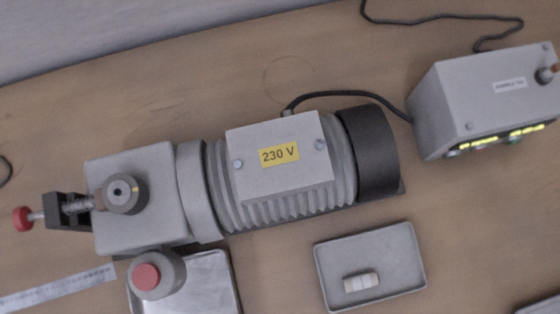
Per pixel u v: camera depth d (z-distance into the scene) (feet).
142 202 1.426
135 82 2.121
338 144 1.557
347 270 1.898
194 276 1.905
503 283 1.874
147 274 1.419
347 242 1.925
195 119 2.072
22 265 1.933
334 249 1.919
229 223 1.597
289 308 1.877
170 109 2.086
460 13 2.173
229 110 2.078
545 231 1.920
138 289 1.410
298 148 1.384
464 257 1.906
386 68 2.110
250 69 2.121
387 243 1.920
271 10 2.209
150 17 1.995
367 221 1.952
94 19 1.879
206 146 1.657
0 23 1.677
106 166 1.526
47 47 1.980
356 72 2.108
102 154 2.044
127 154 1.534
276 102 2.082
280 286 1.899
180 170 1.523
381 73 2.104
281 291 1.894
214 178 1.527
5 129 2.086
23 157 2.050
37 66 2.120
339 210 1.966
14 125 2.089
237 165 1.372
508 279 1.878
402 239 1.922
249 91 2.097
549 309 1.830
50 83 2.134
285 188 1.357
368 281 1.816
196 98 2.095
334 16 2.176
